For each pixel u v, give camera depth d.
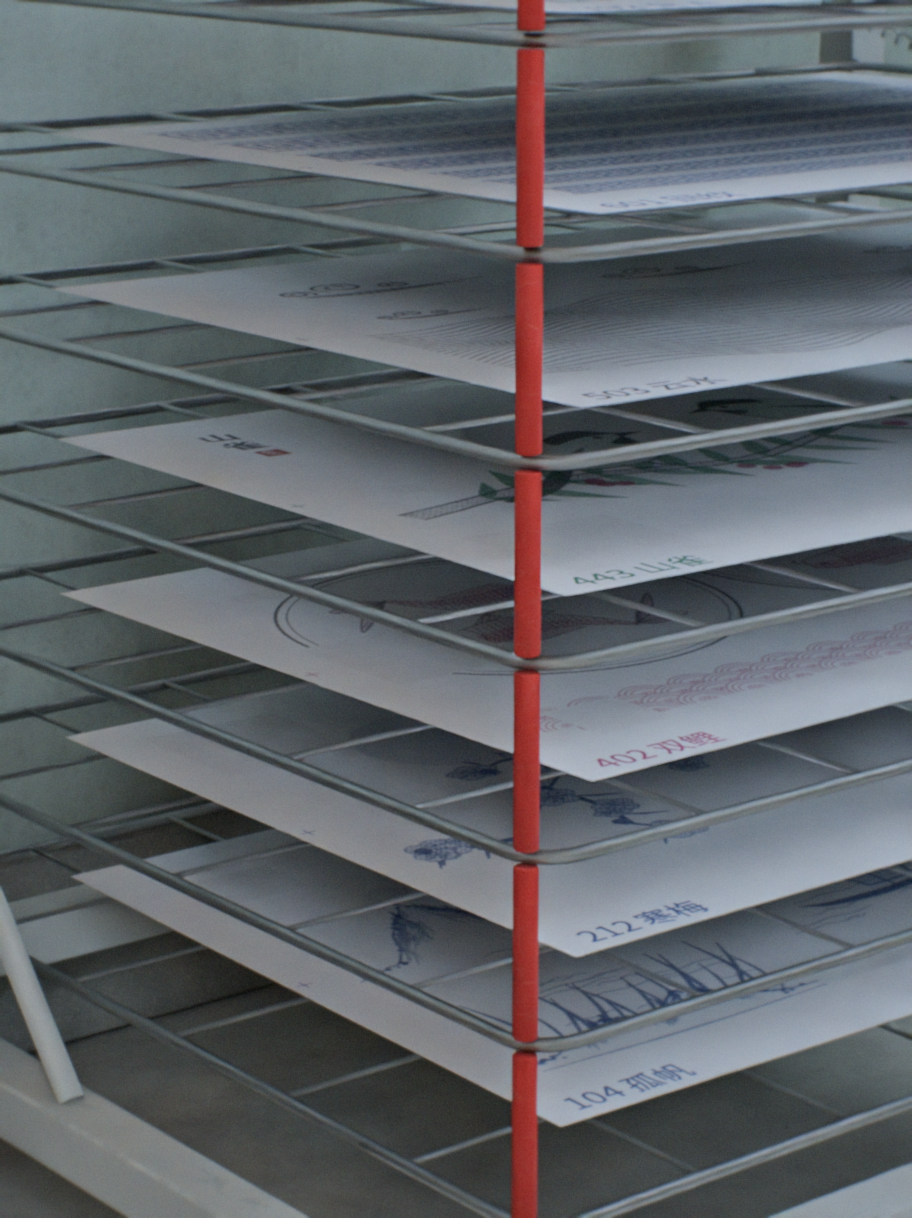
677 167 1.376
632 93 1.724
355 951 1.519
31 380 1.753
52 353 1.758
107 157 1.755
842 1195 1.359
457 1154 1.701
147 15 1.753
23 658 1.468
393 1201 1.644
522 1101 1.213
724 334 1.412
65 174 1.371
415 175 1.343
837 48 1.965
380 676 1.427
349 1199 1.646
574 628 1.511
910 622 1.522
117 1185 1.406
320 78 1.835
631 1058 1.389
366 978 1.286
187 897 1.594
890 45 2.125
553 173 1.352
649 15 1.253
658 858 1.418
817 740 1.596
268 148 1.451
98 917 1.725
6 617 1.773
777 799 1.259
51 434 1.588
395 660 1.454
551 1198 1.648
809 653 1.467
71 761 1.574
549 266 1.618
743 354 1.360
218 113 1.655
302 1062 1.825
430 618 1.243
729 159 1.407
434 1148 1.709
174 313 1.467
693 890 1.376
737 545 1.346
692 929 1.549
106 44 1.740
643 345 1.382
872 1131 1.730
